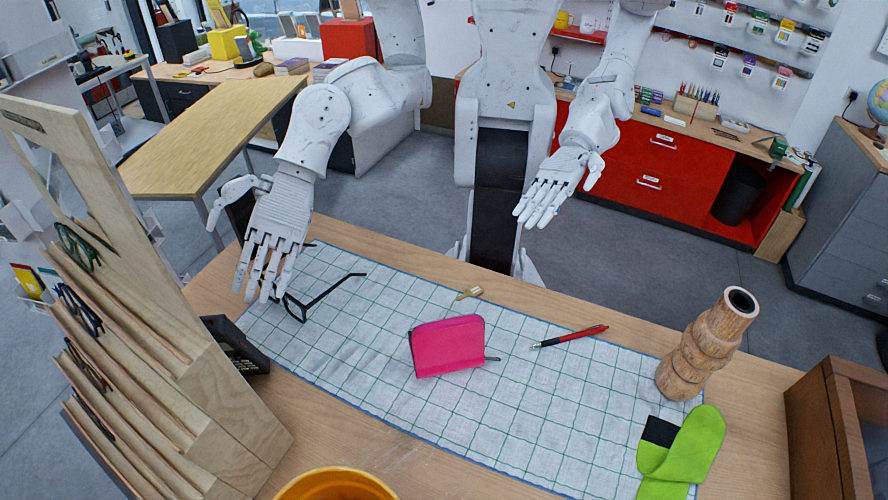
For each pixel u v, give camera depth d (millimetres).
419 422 500
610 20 1954
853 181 1393
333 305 644
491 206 900
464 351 535
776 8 1476
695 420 481
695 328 442
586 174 2227
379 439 483
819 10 1366
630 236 2167
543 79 710
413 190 2466
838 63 1469
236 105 1816
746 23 1602
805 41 1442
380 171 2629
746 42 1662
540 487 434
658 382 515
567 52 2204
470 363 546
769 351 1559
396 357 575
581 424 494
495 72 680
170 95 2870
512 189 866
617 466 447
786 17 1454
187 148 1495
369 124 511
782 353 1544
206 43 3255
